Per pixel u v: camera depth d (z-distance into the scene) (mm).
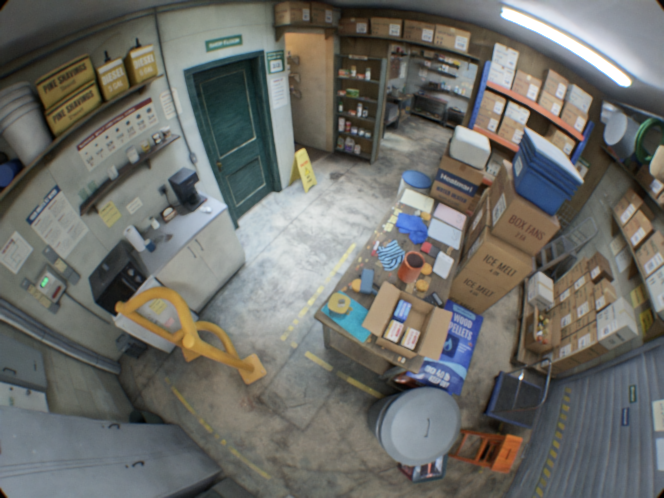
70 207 811
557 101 1142
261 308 2154
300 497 1007
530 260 1017
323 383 1718
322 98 3276
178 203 1819
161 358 1698
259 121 2377
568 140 1316
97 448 320
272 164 2870
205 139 1774
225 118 1958
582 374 908
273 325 2048
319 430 1446
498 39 1278
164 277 1470
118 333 1545
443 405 931
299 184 3418
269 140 2570
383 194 3287
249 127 2314
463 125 2520
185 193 1713
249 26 1323
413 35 1719
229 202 2486
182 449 981
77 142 675
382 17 1858
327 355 1882
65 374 646
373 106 3122
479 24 1218
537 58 1107
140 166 1313
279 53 1851
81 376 843
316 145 4145
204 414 1427
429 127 5428
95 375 1065
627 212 718
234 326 2016
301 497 1008
